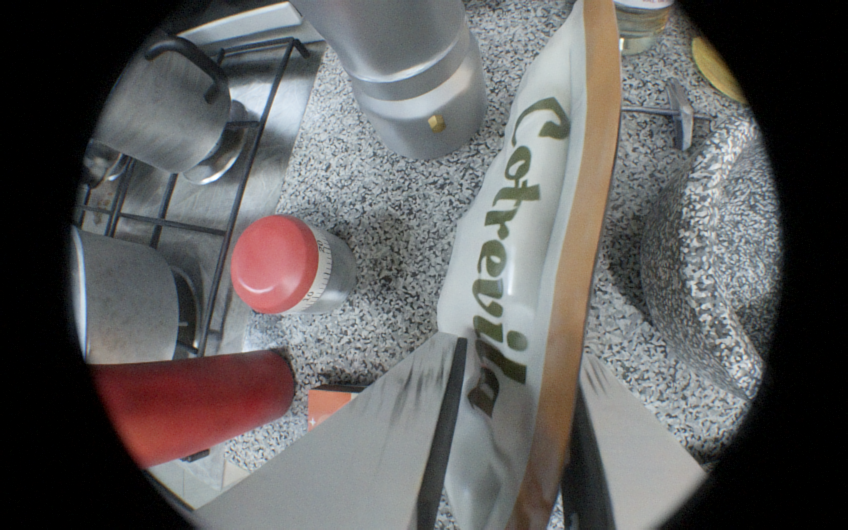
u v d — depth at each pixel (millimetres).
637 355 173
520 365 54
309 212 247
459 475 54
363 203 236
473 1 246
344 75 264
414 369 51
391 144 220
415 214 224
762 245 144
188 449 139
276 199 326
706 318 93
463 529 50
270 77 366
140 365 134
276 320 237
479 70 180
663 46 199
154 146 270
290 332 232
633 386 171
